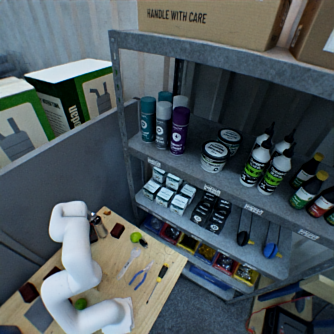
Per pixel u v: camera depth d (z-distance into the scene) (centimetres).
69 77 71.4
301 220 55.0
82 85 78.6
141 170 150.1
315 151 81.8
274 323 118.1
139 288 80.3
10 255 66.5
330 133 73.6
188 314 138.7
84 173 91.4
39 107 65.9
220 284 140.8
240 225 100.3
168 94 73.1
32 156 62.4
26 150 68.8
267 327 123.2
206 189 67.1
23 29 145.6
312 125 78.7
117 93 60.9
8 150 62.7
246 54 34.8
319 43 31.3
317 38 30.9
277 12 32.1
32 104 63.1
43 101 77.6
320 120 75.5
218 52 37.4
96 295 75.8
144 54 102.3
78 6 103.3
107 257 89.6
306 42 32.2
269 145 52.7
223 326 133.3
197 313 139.6
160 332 127.7
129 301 75.2
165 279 84.5
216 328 132.1
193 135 87.1
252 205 59.7
